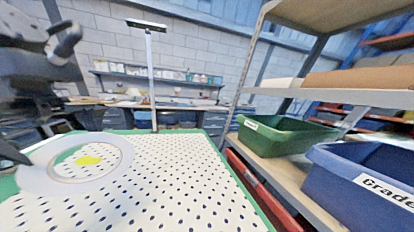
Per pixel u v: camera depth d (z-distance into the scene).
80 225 0.243
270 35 2.143
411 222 0.187
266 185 0.643
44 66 0.103
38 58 0.100
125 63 1.866
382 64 2.426
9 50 0.088
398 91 0.185
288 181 0.395
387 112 2.372
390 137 1.348
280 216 0.390
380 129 2.580
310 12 0.454
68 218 0.253
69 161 0.422
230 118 0.694
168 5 1.600
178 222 0.265
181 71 2.138
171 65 2.081
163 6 1.593
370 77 0.250
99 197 0.304
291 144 0.492
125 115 1.763
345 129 1.296
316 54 0.623
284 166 0.477
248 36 2.130
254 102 3.011
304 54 2.631
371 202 0.224
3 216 0.246
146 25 0.468
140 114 1.695
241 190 0.368
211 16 1.853
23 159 0.117
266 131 0.440
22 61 0.093
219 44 2.095
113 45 1.746
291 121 0.688
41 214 0.256
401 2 0.373
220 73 2.385
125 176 0.379
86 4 1.477
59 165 0.399
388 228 0.209
